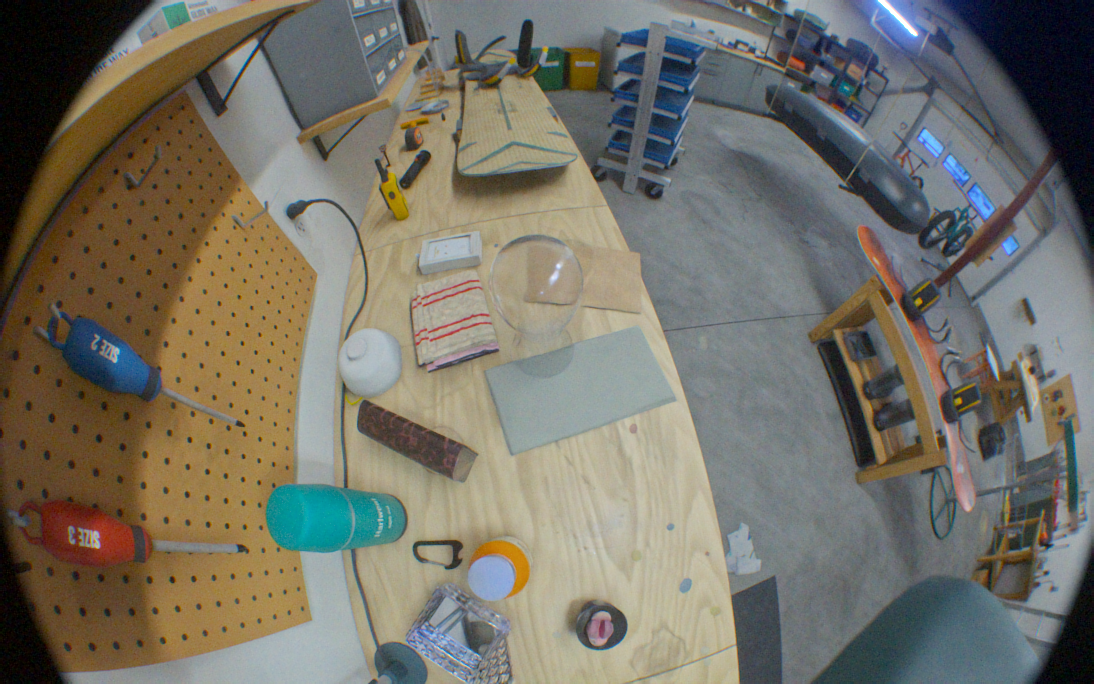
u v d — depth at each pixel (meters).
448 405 0.480
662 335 0.514
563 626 0.376
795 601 1.081
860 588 1.046
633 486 0.438
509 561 0.322
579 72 2.412
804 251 1.781
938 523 1.077
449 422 0.471
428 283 0.514
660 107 1.256
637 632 0.369
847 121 1.082
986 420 1.284
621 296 0.535
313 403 0.429
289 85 0.240
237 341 0.251
